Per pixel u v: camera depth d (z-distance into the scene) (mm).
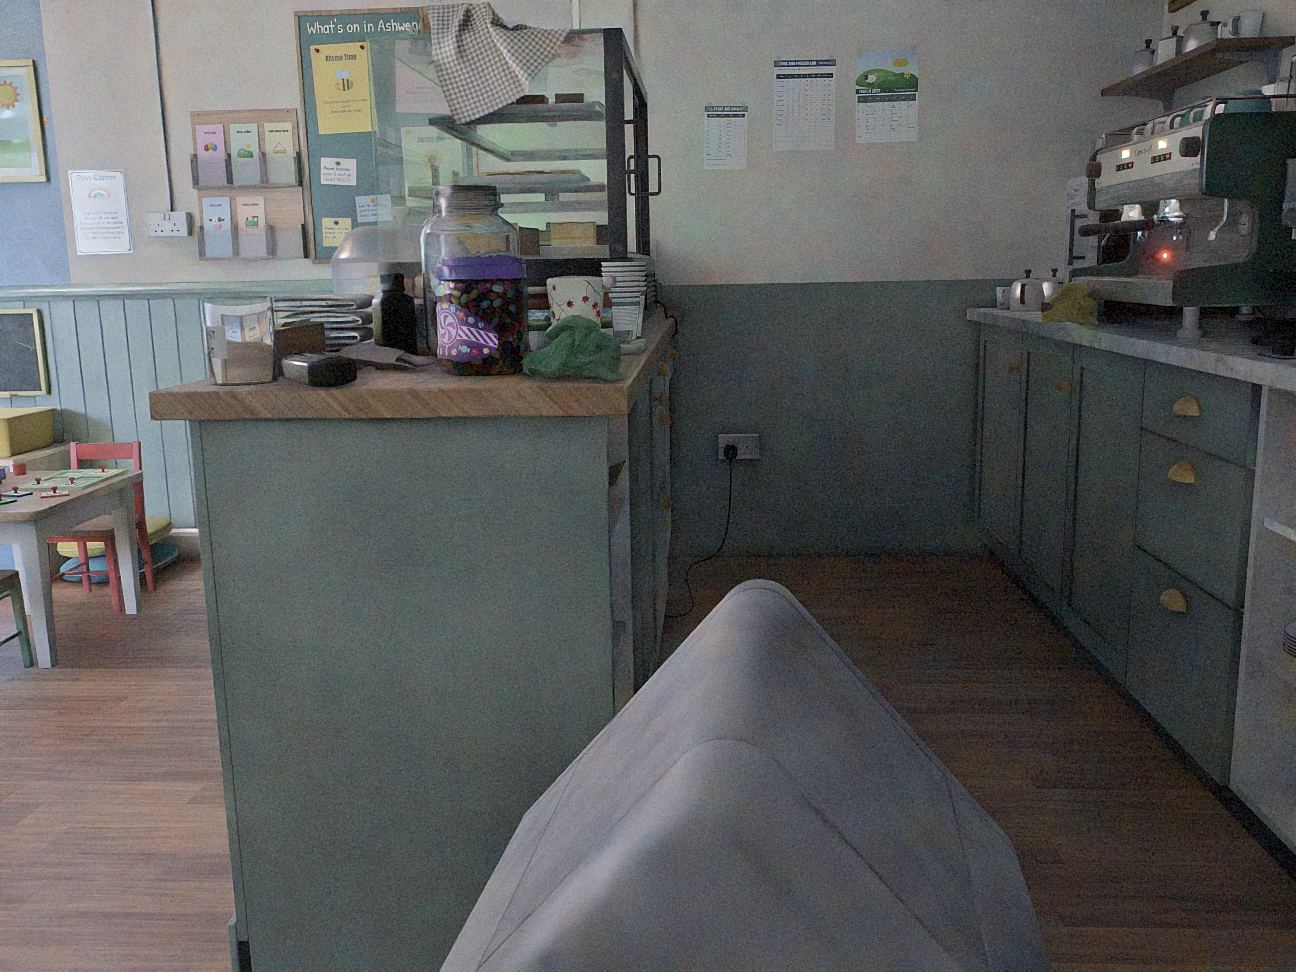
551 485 1553
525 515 1563
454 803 1651
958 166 3940
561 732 1620
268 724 1645
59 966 1815
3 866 2127
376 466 1563
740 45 3908
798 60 3905
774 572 4030
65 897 2017
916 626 3406
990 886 705
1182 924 1867
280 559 1596
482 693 1616
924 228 3986
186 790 2425
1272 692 2061
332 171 4059
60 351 4255
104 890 2037
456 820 1656
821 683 721
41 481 3437
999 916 675
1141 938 1831
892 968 522
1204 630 2182
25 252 4192
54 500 3199
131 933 1902
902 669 3052
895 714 825
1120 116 3879
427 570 1586
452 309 1635
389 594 1596
